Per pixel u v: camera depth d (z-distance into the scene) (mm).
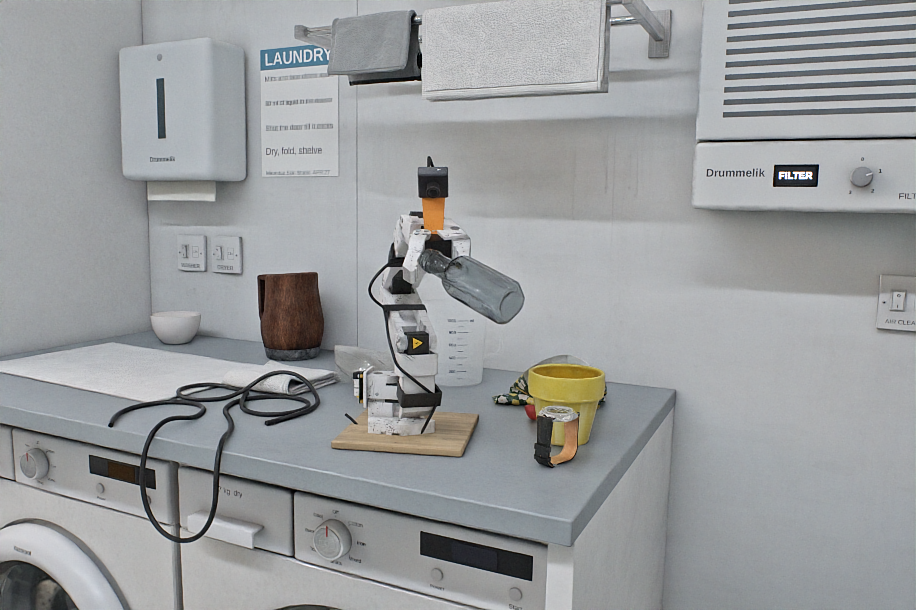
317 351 1551
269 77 1633
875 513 1209
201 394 1234
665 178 1295
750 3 1056
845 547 1234
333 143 1580
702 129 1104
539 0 1104
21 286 1552
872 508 1210
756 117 1070
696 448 1324
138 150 1661
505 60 1134
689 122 1267
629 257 1338
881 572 1214
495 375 1414
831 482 1233
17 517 1297
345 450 961
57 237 1620
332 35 1258
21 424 1129
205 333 1804
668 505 1358
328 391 1270
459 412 1151
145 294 1852
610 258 1353
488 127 1427
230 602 1091
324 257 1626
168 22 1746
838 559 1241
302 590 1027
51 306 1619
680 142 1277
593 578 864
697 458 1325
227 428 1047
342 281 1613
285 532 1023
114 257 1760
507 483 854
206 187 1651
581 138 1351
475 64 1156
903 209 1003
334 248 1612
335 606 1005
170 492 1121
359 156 1559
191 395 1226
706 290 1287
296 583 1031
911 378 1165
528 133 1394
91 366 1409
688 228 1288
